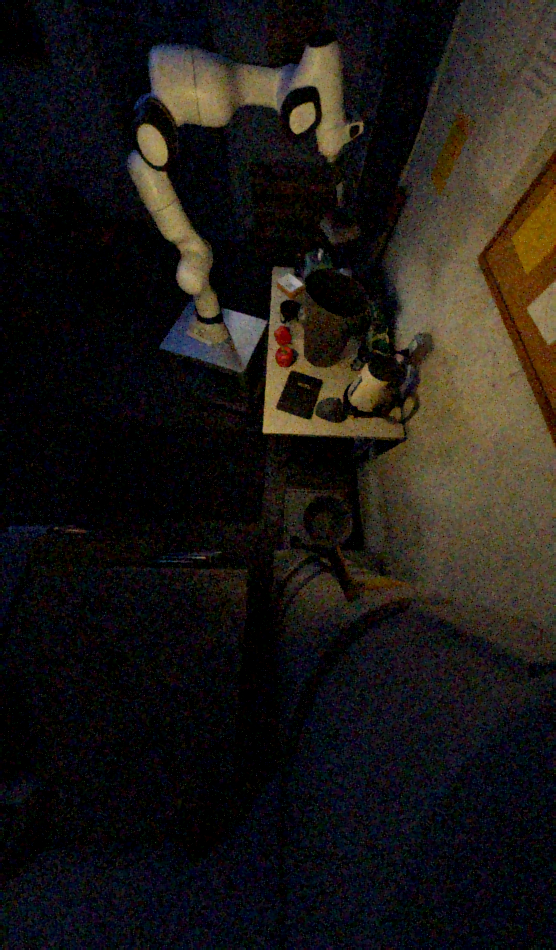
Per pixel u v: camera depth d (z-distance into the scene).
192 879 0.407
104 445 1.628
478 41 0.656
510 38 0.559
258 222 2.293
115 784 0.481
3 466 1.542
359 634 0.326
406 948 0.115
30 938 0.341
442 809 0.135
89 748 0.498
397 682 0.224
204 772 0.483
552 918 0.117
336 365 1.069
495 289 0.566
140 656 0.558
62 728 0.506
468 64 0.692
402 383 1.018
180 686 0.543
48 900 0.378
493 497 0.570
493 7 0.608
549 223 0.456
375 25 1.442
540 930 0.116
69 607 0.584
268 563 1.428
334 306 0.958
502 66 0.579
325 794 0.197
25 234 2.373
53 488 1.511
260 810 0.515
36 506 1.466
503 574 0.537
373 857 0.138
